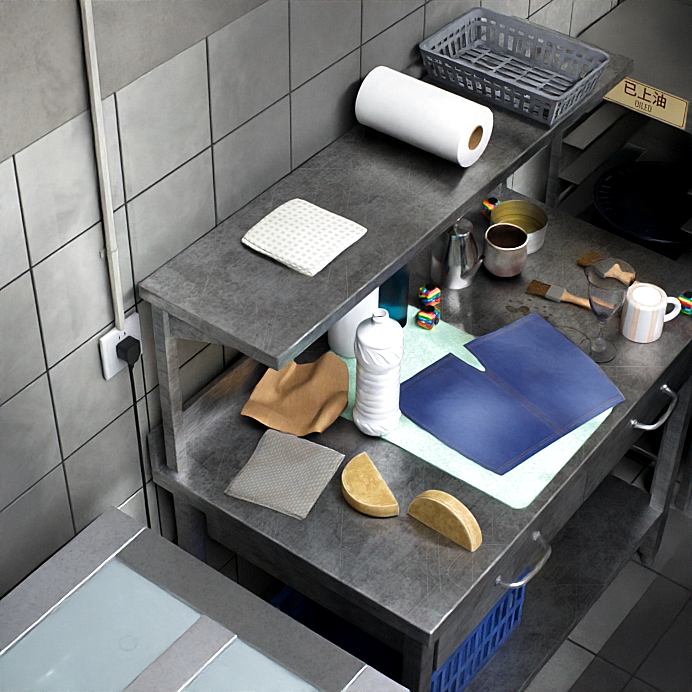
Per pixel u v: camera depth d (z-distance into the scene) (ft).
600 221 11.533
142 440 8.395
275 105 8.082
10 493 7.562
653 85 9.962
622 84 10.090
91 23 6.498
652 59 10.225
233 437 8.688
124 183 7.292
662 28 10.564
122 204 7.350
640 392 9.014
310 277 7.620
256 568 10.269
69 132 6.786
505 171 8.401
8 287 6.888
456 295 9.689
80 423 7.827
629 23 10.606
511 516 8.246
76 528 8.204
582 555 10.812
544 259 9.987
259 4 7.568
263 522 8.194
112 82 6.884
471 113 8.157
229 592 7.727
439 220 7.999
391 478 8.456
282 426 8.698
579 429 8.749
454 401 8.904
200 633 7.521
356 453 8.603
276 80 7.988
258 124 8.025
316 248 7.731
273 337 7.267
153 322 7.770
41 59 6.422
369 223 7.971
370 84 8.429
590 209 11.672
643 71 10.098
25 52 6.321
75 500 8.082
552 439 8.671
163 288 7.541
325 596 8.444
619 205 11.161
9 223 6.707
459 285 9.712
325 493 8.364
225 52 7.506
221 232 7.897
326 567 7.957
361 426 8.662
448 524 8.056
